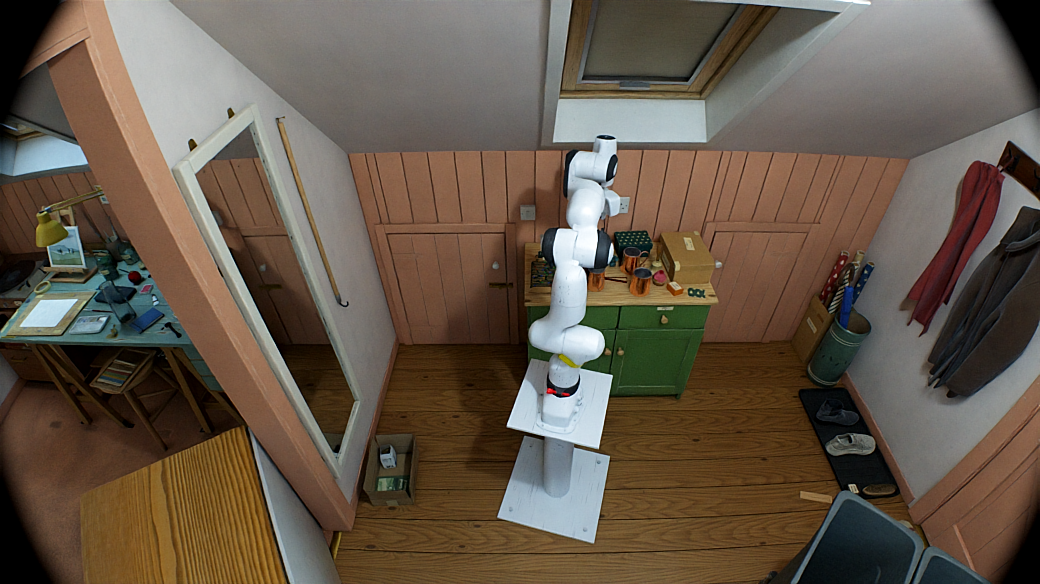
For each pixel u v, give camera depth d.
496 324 2.870
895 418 2.268
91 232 2.424
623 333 2.281
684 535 2.097
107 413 2.414
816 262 2.564
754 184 2.255
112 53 0.817
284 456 1.680
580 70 1.818
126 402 2.642
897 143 1.936
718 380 2.757
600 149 1.648
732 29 1.501
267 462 1.651
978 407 1.750
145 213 1.000
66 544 1.965
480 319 2.842
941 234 1.968
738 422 2.540
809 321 2.754
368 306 2.459
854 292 2.505
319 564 1.704
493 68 1.407
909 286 2.184
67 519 2.066
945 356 1.851
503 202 2.330
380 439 2.333
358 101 1.612
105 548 1.275
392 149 2.118
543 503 2.213
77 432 2.466
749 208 2.344
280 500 1.581
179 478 1.473
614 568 1.999
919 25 1.064
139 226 1.022
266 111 1.459
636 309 2.176
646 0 1.392
